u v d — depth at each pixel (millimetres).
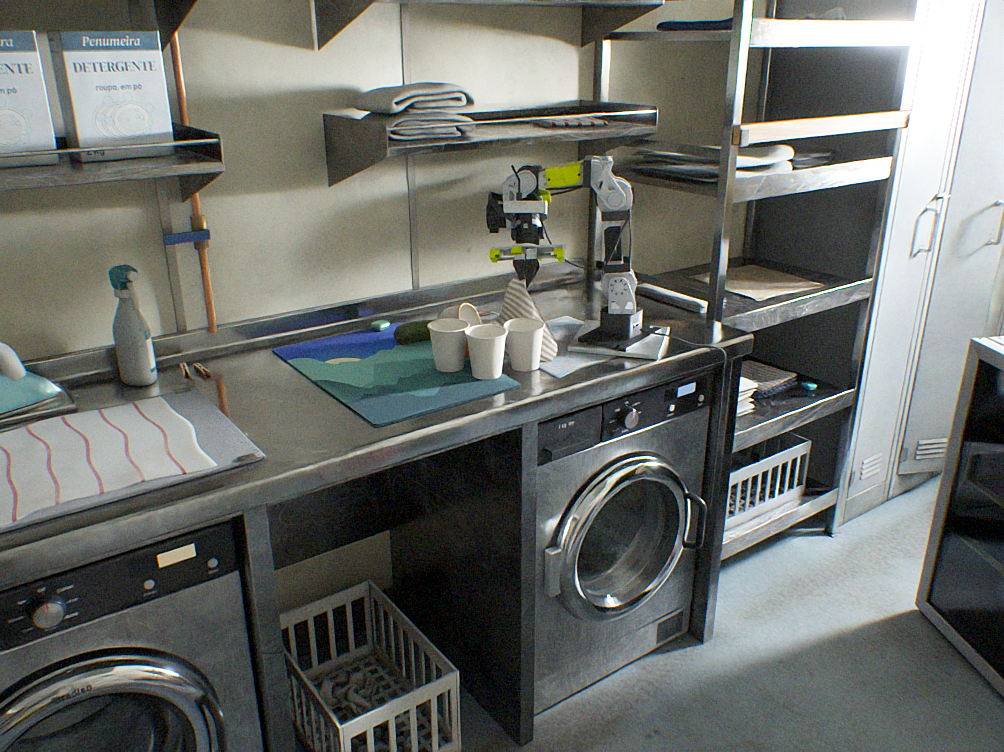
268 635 1523
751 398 2708
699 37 2042
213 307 1887
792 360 2964
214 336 1926
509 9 2147
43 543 1220
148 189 1773
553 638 2078
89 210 1720
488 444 1862
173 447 1476
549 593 1978
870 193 2595
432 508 2156
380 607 2248
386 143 1729
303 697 1981
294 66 1874
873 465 2983
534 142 1941
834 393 2745
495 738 2078
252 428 1569
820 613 2526
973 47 2563
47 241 1692
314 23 1872
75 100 1489
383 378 1786
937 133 2589
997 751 2038
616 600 2131
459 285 2280
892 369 2861
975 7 2506
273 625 1523
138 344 1723
